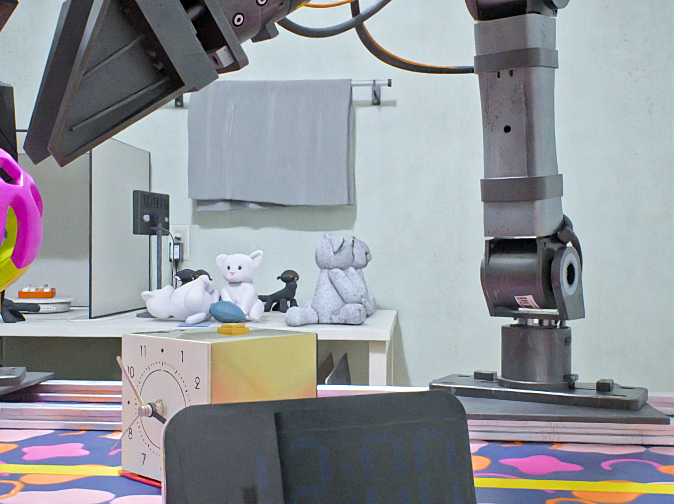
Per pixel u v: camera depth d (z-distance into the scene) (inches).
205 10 17.28
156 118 110.07
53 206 108.72
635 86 104.52
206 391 21.37
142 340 23.27
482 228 106.23
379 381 79.11
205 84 17.07
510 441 28.66
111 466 25.10
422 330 106.92
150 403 22.36
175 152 109.84
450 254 106.59
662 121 104.22
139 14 16.50
